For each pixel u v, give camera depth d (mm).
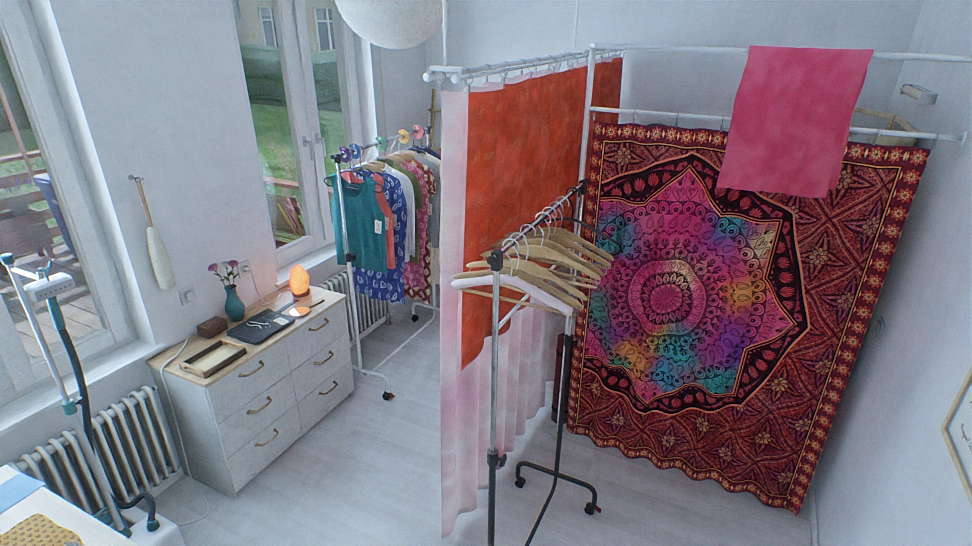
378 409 3452
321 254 3683
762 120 2058
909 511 1673
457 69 1542
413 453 3109
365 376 3599
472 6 3913
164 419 2778
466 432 2462
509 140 1925
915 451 1726
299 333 2950
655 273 2586
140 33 2291
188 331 2741
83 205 2328
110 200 2324
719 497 2852
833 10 3031
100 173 2277
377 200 3148
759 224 2296
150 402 2585
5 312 2150
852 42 3050
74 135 2250
